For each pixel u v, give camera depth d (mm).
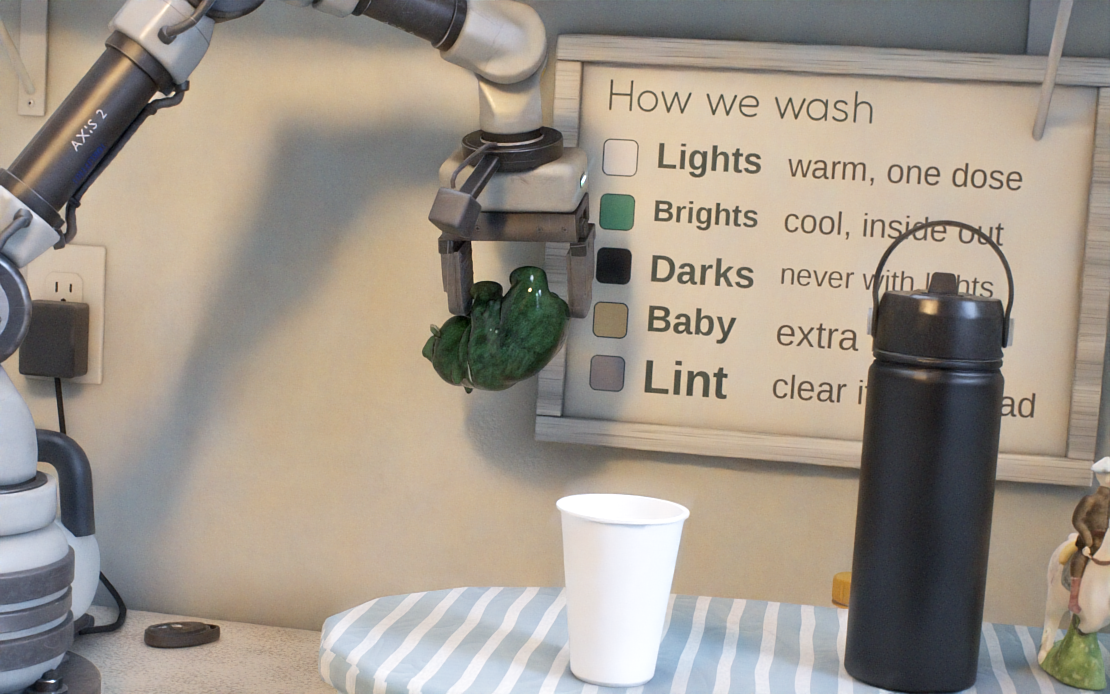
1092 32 1213
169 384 1385
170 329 1380
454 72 1311
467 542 1347
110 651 1274
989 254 1234
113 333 1391
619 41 1262
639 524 857
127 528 1406
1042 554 1258
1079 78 1198
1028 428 1241
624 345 1296
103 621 1354
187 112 1358
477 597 1052
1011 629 1040
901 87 1235
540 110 1135
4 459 995
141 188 1373
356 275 1343
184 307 1376
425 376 1340
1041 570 1259
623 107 1277
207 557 1394
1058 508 1252
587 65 1280
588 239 1154
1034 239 1226
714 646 969
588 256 1164
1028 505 1256
